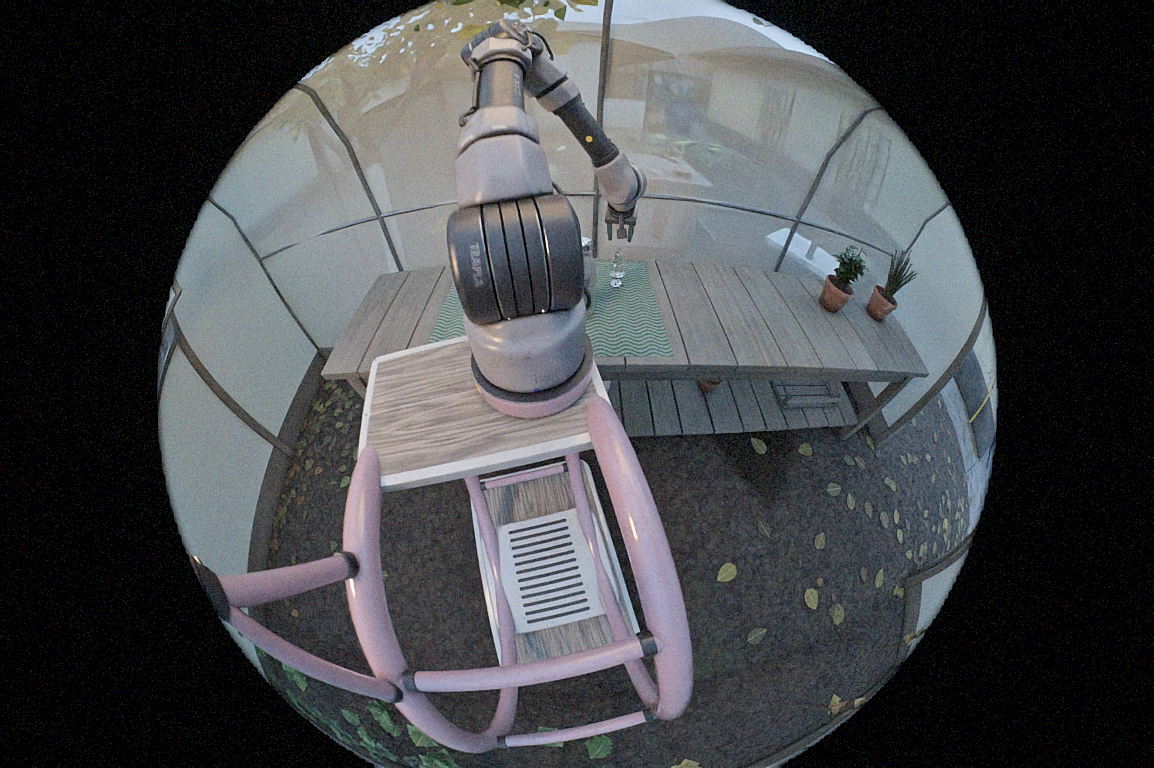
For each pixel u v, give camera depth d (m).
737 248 1.229
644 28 0.418
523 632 0.819
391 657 0.239
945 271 0.712
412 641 0.955
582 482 1.018
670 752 0.579
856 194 0.845
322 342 1.647
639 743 0.672
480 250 0.249
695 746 0.630
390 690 0.208
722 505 1.309
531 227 0.254
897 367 0.866
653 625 0.278
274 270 1.142
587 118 0.448
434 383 0.454
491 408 0.429
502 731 0.381
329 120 0.546
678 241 1.220
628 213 0.663
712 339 0.905
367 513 0.317
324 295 1.337
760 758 0.505
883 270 1.178
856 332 0.966
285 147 0.545
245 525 0.936
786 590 1.057
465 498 1.336
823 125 0.597
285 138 0.498
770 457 1.437
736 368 0.863
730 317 0.967
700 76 0.569
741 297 1.036
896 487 1.263
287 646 0.119
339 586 1.045
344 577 0.245
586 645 0.852
